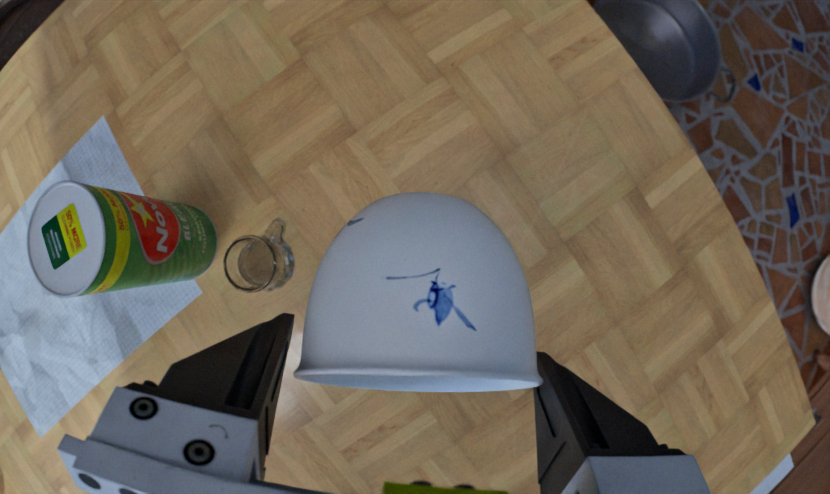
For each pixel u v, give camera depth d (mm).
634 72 406
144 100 390
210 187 396
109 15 385
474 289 142
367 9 396
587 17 403
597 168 407
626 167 408
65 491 397
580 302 410
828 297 1059
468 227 154
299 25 394
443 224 152
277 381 153
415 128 401
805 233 1226
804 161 1220
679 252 412
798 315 1232
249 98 395
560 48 403
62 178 388
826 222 1230
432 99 401
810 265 1229
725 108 1204
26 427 393
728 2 1195
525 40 402
